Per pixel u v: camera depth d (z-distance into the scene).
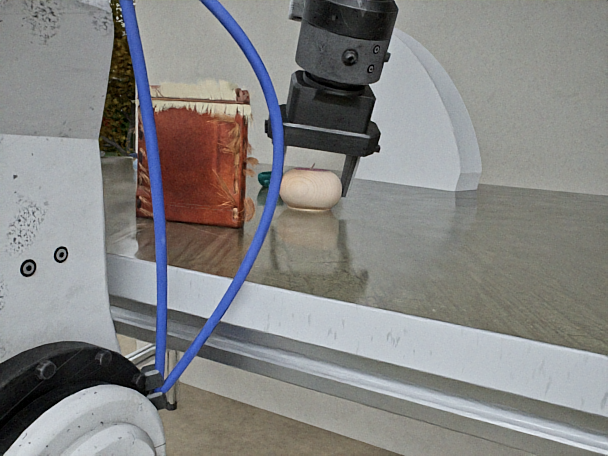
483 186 1.013
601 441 0.246
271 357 0.316
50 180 0.244
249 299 0.300
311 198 0.559
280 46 1.338
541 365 0.236
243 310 0.303
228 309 0.308
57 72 0.225
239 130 0.432
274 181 0.264
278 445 1.363
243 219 0.447
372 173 0.992
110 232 0.406
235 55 1.401
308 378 0.302
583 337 0.243
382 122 0.965
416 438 1.329
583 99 1.057
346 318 0.275
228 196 0.445
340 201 0.667
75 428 0.228
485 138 1.151
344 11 0.454
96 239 0.274
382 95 0.959
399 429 1.346
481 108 1.145
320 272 0.327
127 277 0.339
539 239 0.486
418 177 0.924
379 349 0.270
